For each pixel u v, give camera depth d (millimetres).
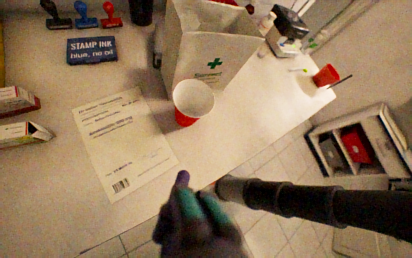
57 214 183
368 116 1155
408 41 996
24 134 169
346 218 271
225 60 273
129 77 324
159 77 355
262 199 518
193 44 202
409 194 204
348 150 1427
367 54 1268
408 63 1031
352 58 1397
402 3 964
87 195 211
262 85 503
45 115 225
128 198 235
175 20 194
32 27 268
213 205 66
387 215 209
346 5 1193
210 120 365
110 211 216
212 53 238
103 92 287
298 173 1565
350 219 263
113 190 230
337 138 1456
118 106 289
